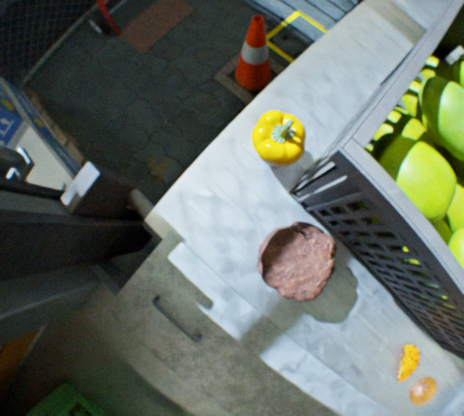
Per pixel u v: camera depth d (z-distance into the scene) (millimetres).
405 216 207
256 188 509
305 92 520
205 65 1348
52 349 492
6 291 258
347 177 256
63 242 361
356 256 488
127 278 608
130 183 522
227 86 1323
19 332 286
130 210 712
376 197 222
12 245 247
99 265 545
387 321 496
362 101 520
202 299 495
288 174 512
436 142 345
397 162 258
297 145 423
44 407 358
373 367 490
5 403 478
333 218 427
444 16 221
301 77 522
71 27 1263
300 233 396
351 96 519
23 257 282
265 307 499
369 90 521
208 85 1341
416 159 249
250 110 518
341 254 504
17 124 892
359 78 522
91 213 439
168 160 1321
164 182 1316
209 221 506
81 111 1337
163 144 1325
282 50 1353
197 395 489
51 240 325
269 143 420
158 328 491
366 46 527
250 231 506
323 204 388
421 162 246
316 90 520
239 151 514
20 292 281
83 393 486
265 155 427
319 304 499
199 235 506
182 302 494
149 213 522
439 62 328
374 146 287
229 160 513
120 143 1326
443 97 257
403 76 214
